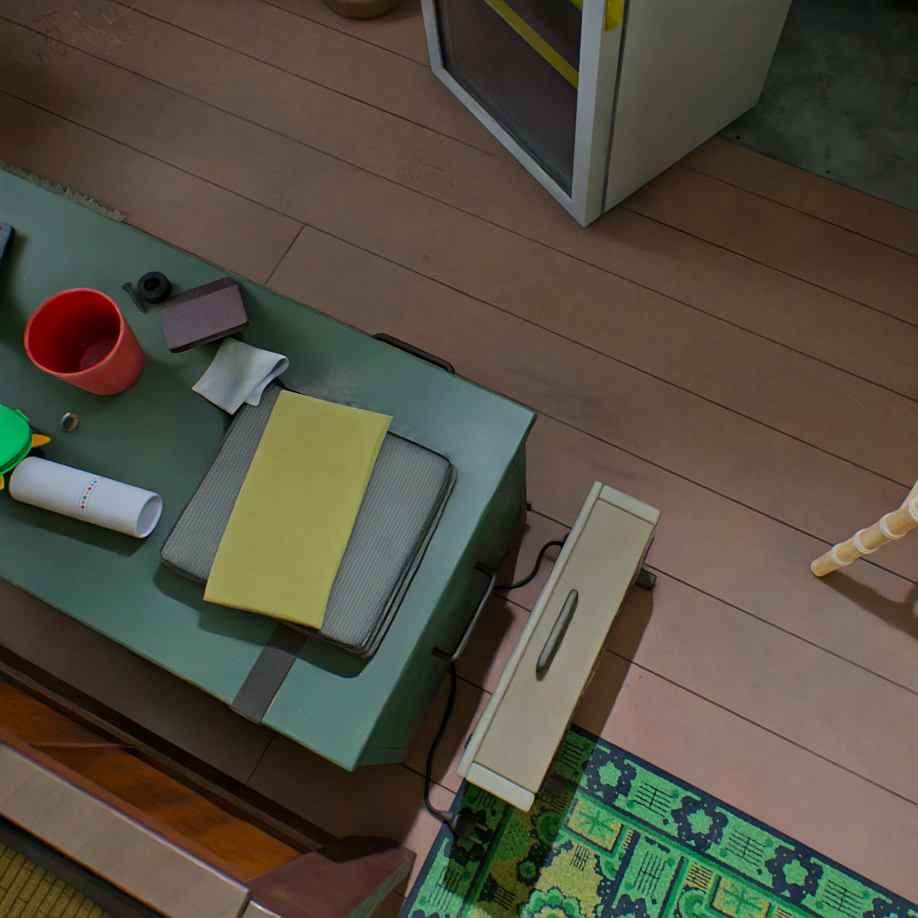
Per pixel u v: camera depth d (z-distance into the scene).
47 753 0.878
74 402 1.059
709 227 1.718
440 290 1.674
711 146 1.788
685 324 1.643
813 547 1.488
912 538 1.491
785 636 1.436
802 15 1.907
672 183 1.757
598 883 1.304
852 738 1.377
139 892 0.716
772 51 1.656
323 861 0.976
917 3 1.916
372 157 1.788
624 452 1.553
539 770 1.112
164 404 1.057
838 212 1.728
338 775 1.366
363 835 1.335
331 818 1.344
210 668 0.945
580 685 1.151
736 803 1.346
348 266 1.695
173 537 0.954
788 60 1.863
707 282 1.675
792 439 1.558
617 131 1.491
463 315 1.654
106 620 0.965
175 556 0.946
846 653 1.424
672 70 1.455
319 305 1.666
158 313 1.102
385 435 0.998
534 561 1.484
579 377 1.606
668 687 1.408
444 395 1.057
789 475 1.534
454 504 1.008
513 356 1.623
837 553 1.371
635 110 1.476
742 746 1.375
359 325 1.649
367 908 0.964
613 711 1.396
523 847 1.322
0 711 0.940
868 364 1.609
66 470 0.985
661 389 1.595
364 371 1.070
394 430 1.042
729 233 1.713
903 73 1.847
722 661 1.422
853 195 1.742
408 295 1.671
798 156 1.774
